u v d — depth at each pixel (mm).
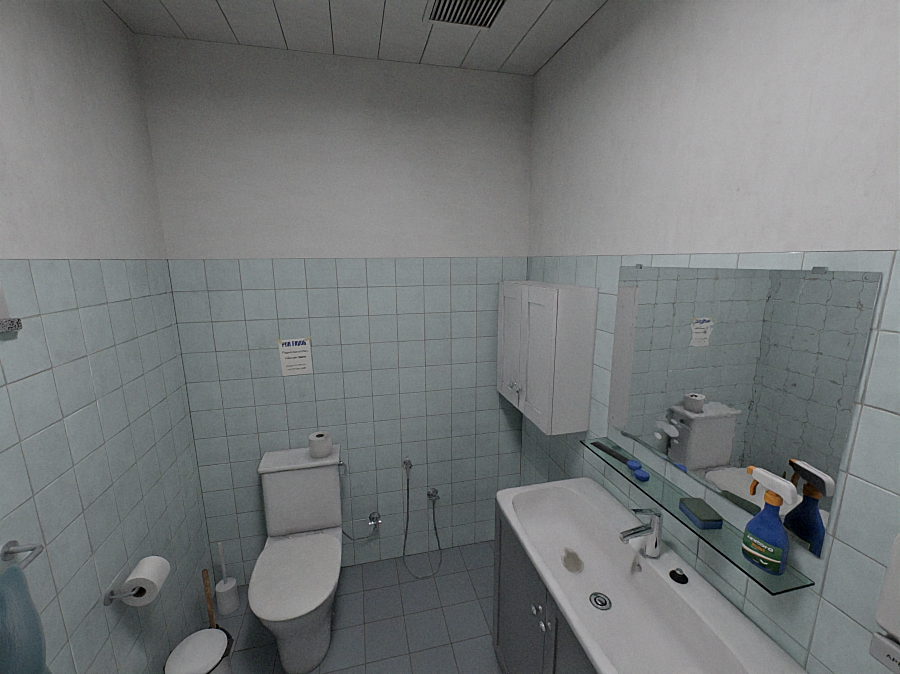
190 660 1472
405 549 2365
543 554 1415
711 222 1062
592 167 1564
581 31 1586
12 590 816
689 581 1127
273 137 1787
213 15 1489
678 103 1146
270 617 1475
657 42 1209
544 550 1434
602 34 1461
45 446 1039
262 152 1788
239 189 1796
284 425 2052
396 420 2192
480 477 2390
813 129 819
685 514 1081
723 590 1087
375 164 1910
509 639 1528
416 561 2330
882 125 714
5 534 910
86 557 1168
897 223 701
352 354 2063
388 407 2166
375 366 2104
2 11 979
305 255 1915
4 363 932
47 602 1018
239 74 1711
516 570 1417
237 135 1753
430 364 2174
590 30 1529
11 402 946
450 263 2093
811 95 819
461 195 2035
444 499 2361
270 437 2047
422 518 2351
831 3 778
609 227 1481
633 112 1326
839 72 771
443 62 1859
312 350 2011
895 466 722
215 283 1847
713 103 1037
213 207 1785
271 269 1892
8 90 984
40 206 1066
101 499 1248
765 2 898
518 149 2058
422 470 2289
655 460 1313
